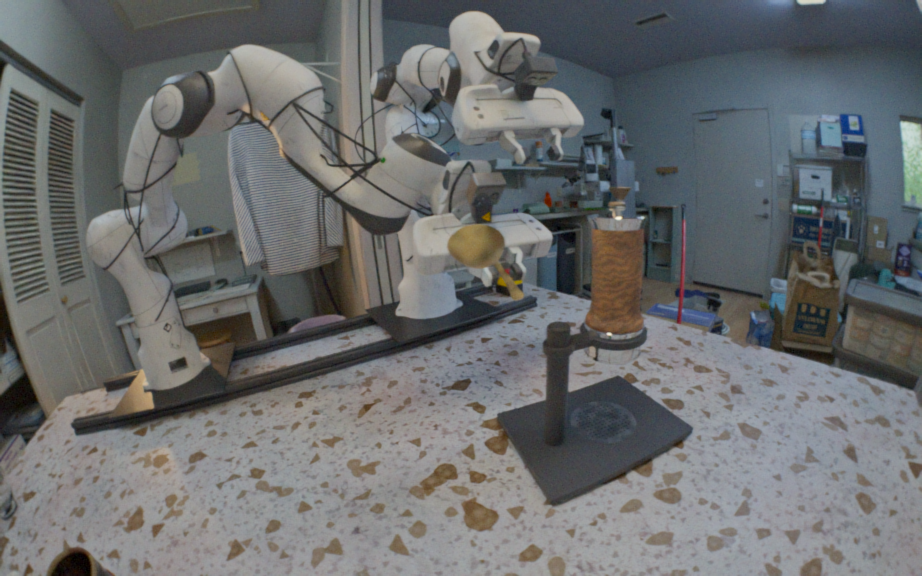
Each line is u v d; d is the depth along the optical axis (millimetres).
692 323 1325
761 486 240
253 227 1153
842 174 1627
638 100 3388
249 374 621
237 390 524
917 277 930
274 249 1220
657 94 3145
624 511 275
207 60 1406
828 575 94
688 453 332
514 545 257
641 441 355
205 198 1653
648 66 3029
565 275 3018
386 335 819
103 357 958
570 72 3163
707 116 2692
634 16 1972
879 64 858
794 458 253
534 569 227
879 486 132
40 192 499
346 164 408
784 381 406
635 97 3408
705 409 405
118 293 1202
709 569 175
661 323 736
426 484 348
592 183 2469
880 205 1330
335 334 836
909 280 720
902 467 123
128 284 406
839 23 897
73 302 763
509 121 396
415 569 234
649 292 3257
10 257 333
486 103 398
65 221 715
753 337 1457
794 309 1138
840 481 181
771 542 169
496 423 458
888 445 169
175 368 486
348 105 1054
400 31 2113
